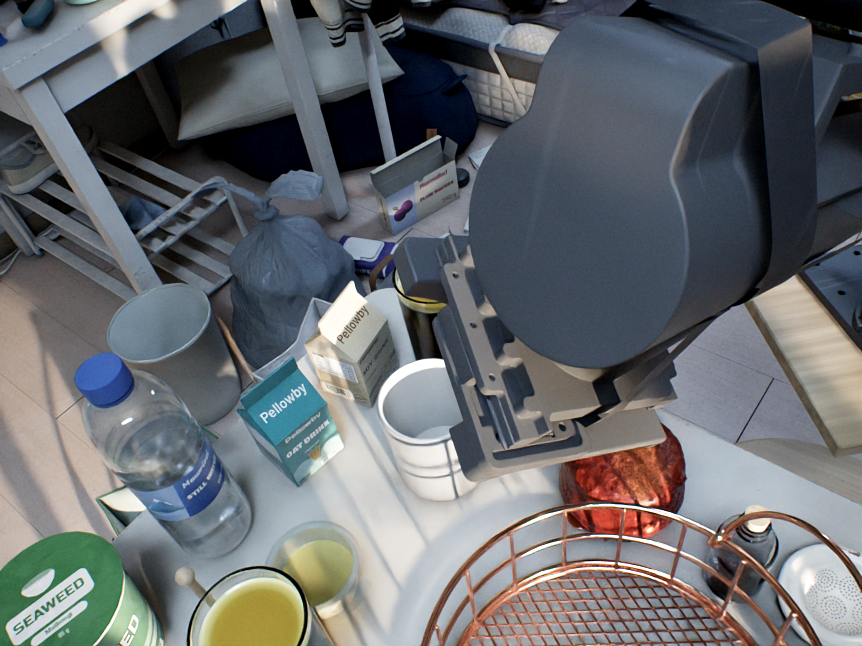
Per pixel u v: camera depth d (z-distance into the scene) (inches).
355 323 25.17
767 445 35.51
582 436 10.78
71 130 51.82
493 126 86.68
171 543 24.29
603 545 22.29
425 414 24.91
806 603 20.00
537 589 21.69
